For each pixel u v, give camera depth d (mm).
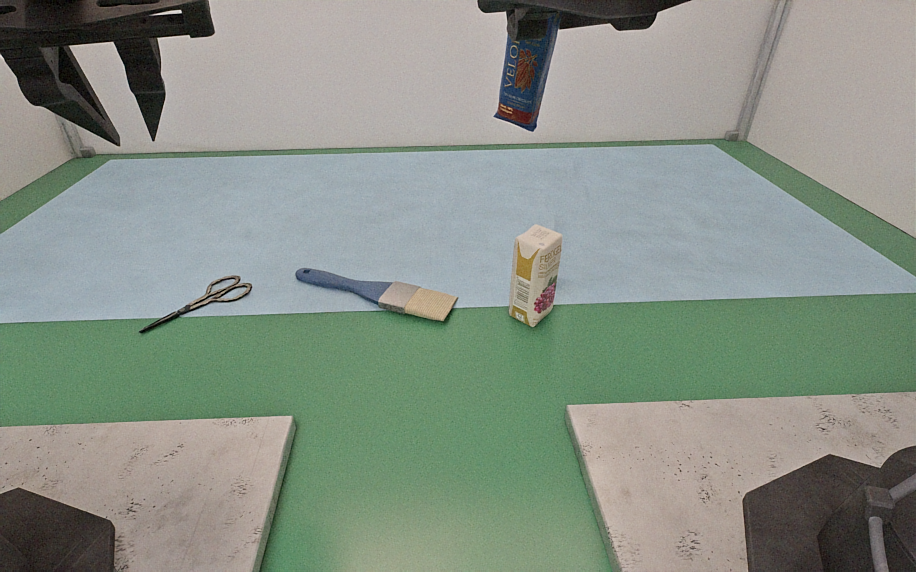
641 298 582
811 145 874
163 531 337
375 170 934
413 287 582
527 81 388
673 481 364
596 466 375
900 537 246
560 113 1023
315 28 923
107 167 966
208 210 797
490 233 720
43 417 444
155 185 887
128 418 442
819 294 584
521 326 543
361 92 986
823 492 345
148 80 309
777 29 938
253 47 936
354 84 978
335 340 527
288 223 755
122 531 338
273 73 961
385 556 338
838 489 347
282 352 512
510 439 418
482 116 1021
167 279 629
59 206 818
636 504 349
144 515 347
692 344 514
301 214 781
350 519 360
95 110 344
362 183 882
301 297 592
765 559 308
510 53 377
